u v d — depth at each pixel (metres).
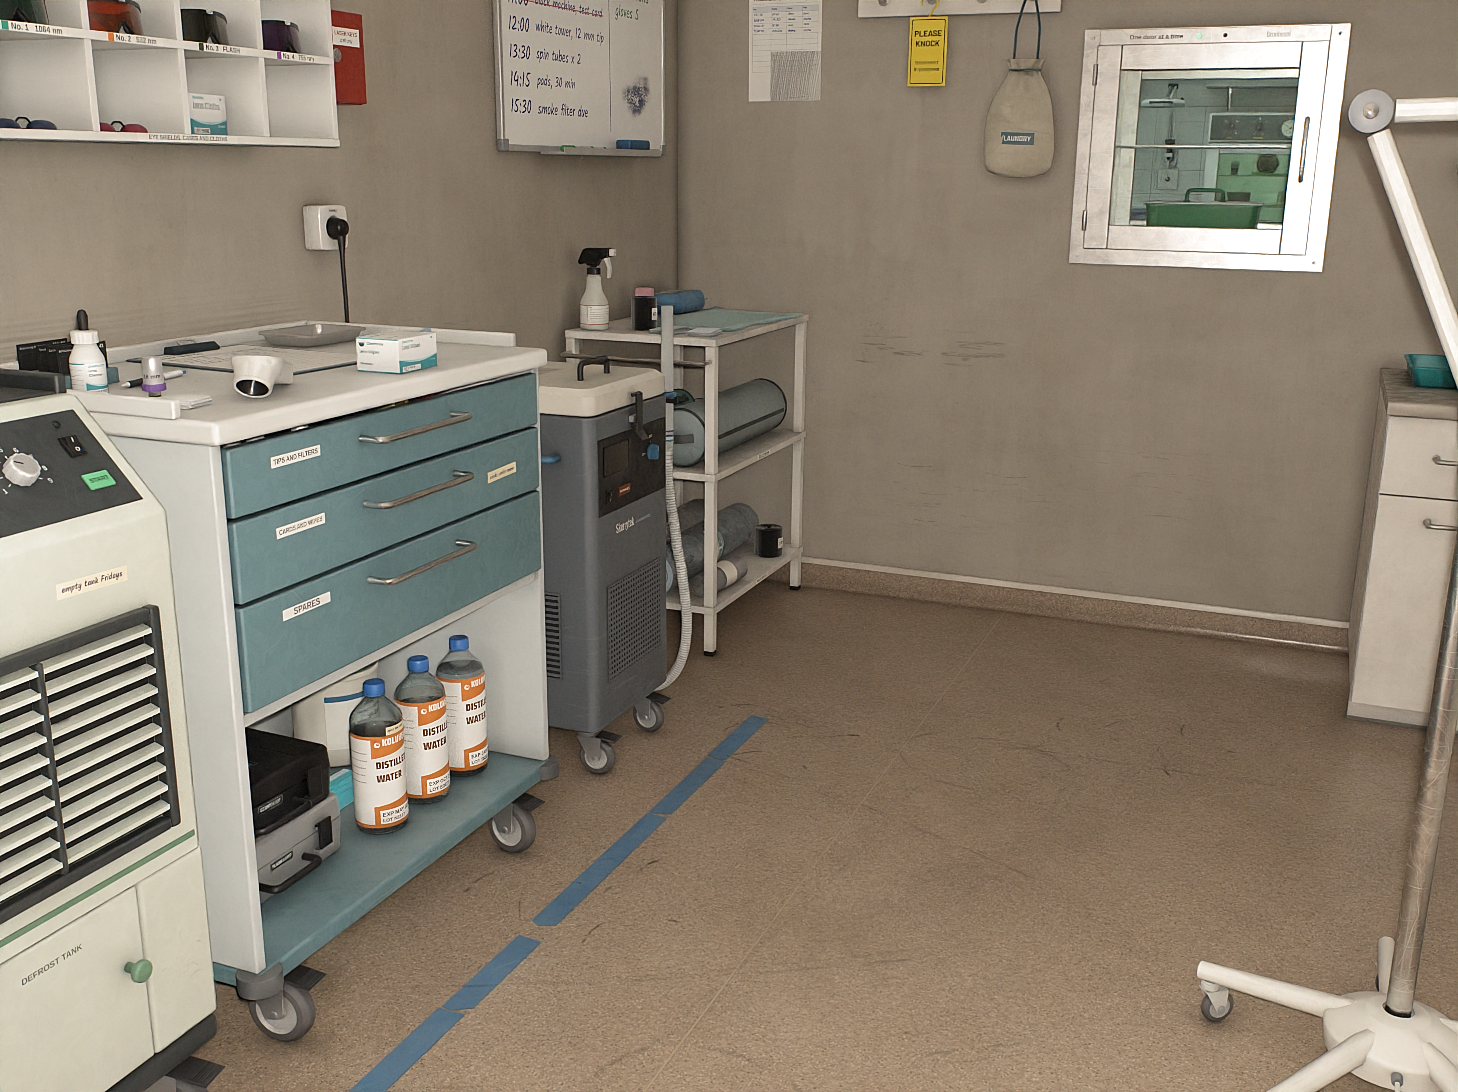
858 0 3.693
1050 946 2.234
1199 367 3.585
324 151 2.597
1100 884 2.430
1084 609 3.848
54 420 1.551
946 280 3.781
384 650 2.051
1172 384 3.621
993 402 3.812
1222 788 2.813
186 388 1.894
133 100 2.061
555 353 3.470
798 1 3.754
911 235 3.788
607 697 2.796
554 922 2.288
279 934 1.952
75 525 1.483
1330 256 3.408
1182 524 3.696
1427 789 1.758
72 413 1.577
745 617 3.843
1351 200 3.361
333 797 2.163
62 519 1.474
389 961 2.172
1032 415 3.779
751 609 3.913
